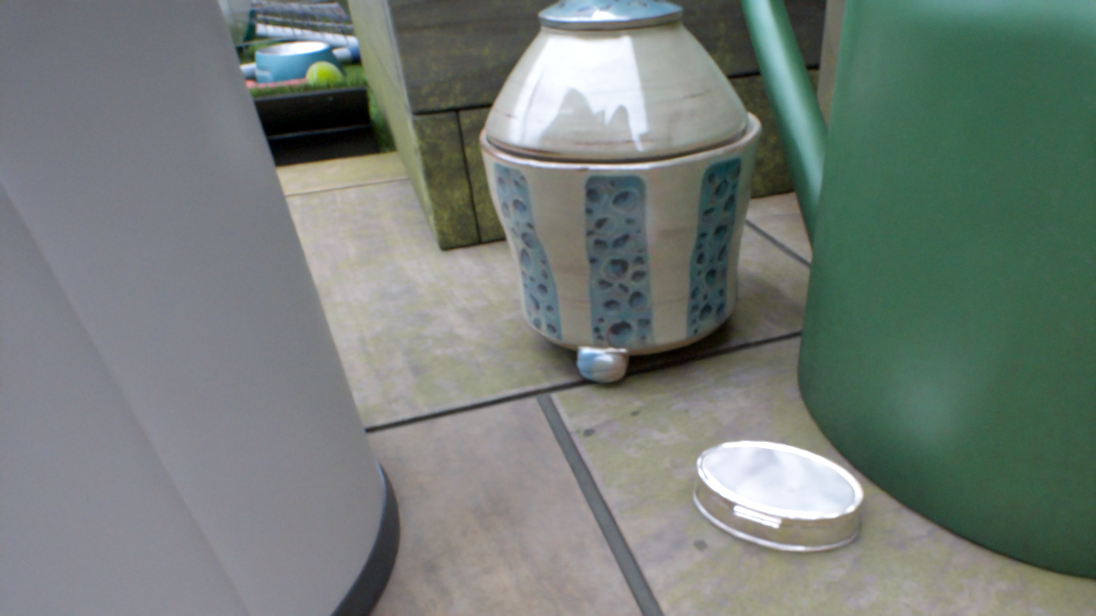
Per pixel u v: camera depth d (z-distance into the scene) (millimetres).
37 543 232
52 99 200
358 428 386
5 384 209
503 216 501
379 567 386
